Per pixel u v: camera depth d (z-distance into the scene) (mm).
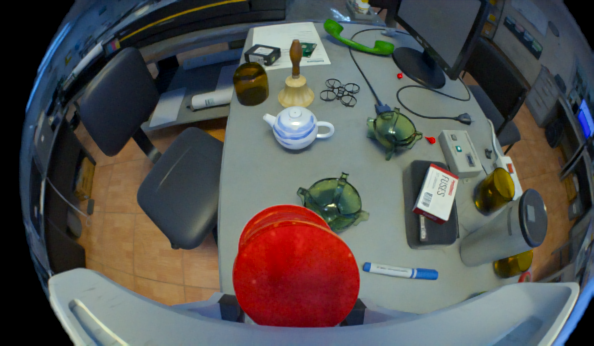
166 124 1165
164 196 715
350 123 508
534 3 754
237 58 1419
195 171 767
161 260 1001
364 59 633
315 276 85
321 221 190
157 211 694
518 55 2137
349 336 56
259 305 79
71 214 816
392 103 547
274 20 754
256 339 51
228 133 483
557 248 1026
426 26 497
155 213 693
